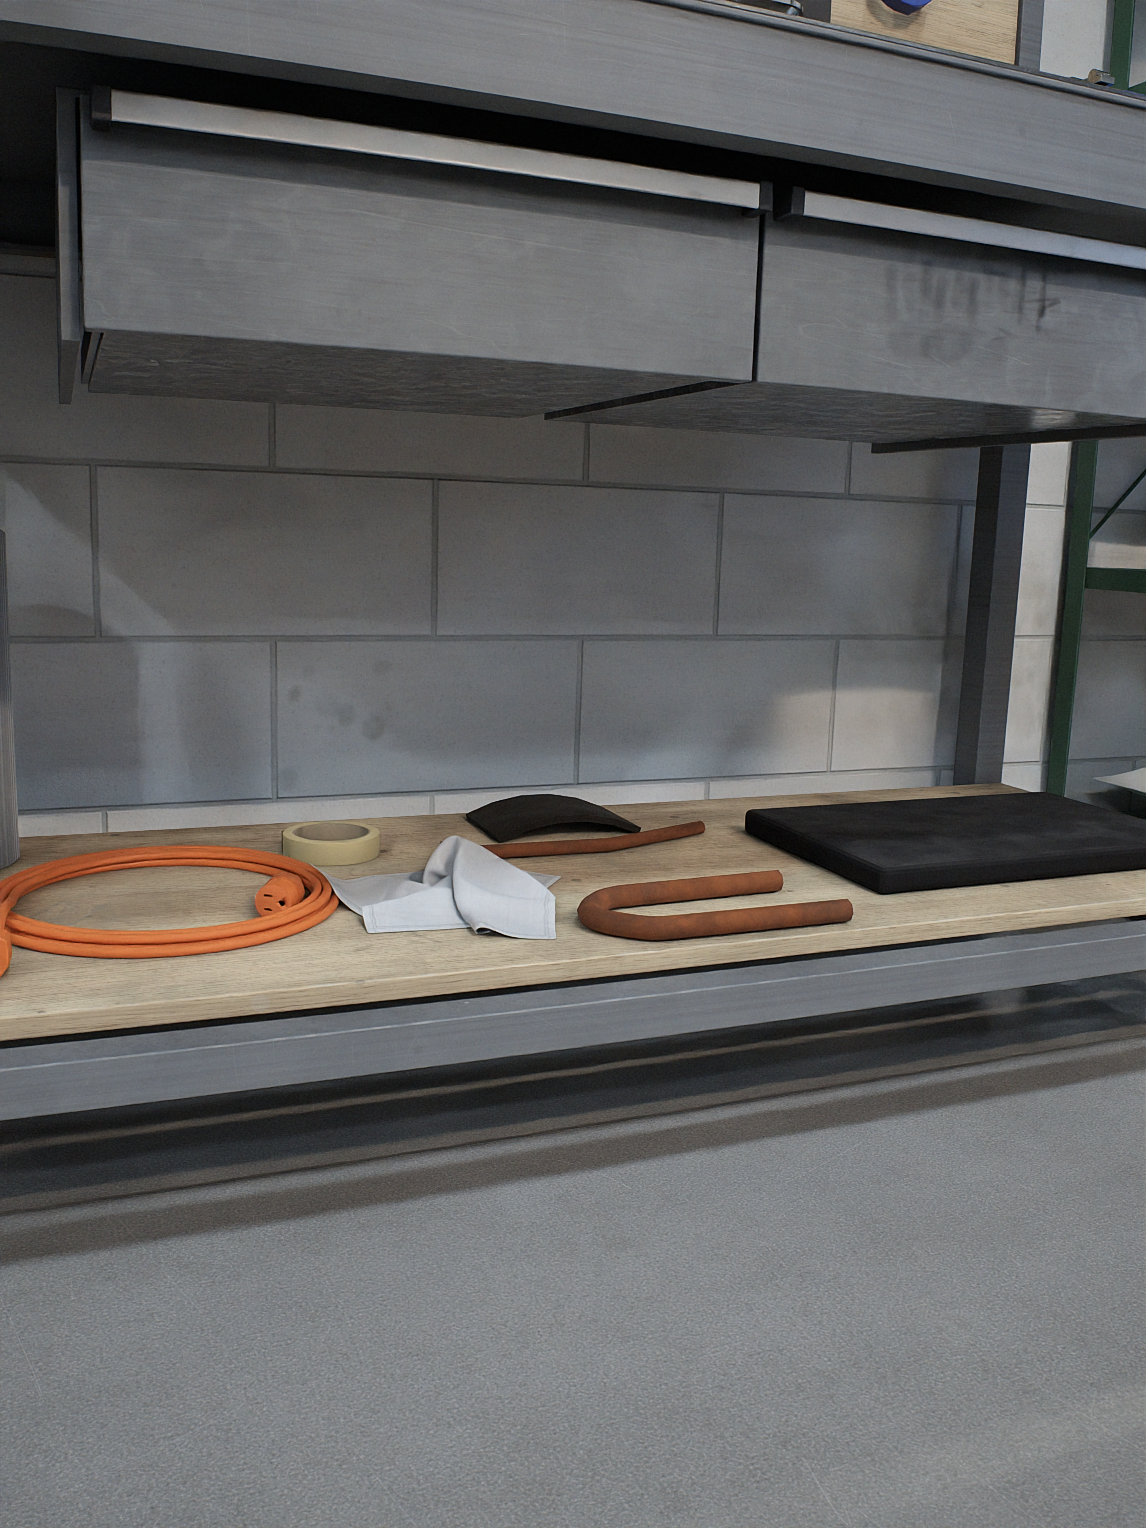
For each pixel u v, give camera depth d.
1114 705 2.096
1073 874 1.366
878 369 1.048
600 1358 0.856
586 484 1.678
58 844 1.363
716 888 1.236
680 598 1.760
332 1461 0.750
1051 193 1.000
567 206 0.926
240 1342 0.858
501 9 0.810
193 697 1.537
